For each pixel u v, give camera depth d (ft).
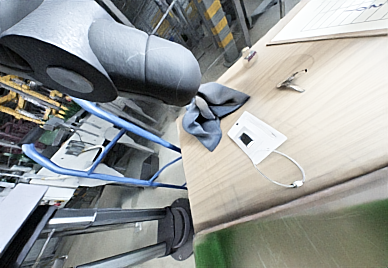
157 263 3.282
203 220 0.532
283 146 0.456
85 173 1.393
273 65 0.697
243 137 0.566
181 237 2.766
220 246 0.424
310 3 0.715
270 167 0.452
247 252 0.367
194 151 0.815
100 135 4.476
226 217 0.473
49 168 1.186
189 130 0.776
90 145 3.951
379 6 0.439
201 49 11.315
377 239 0.234
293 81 0.559
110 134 4.844
